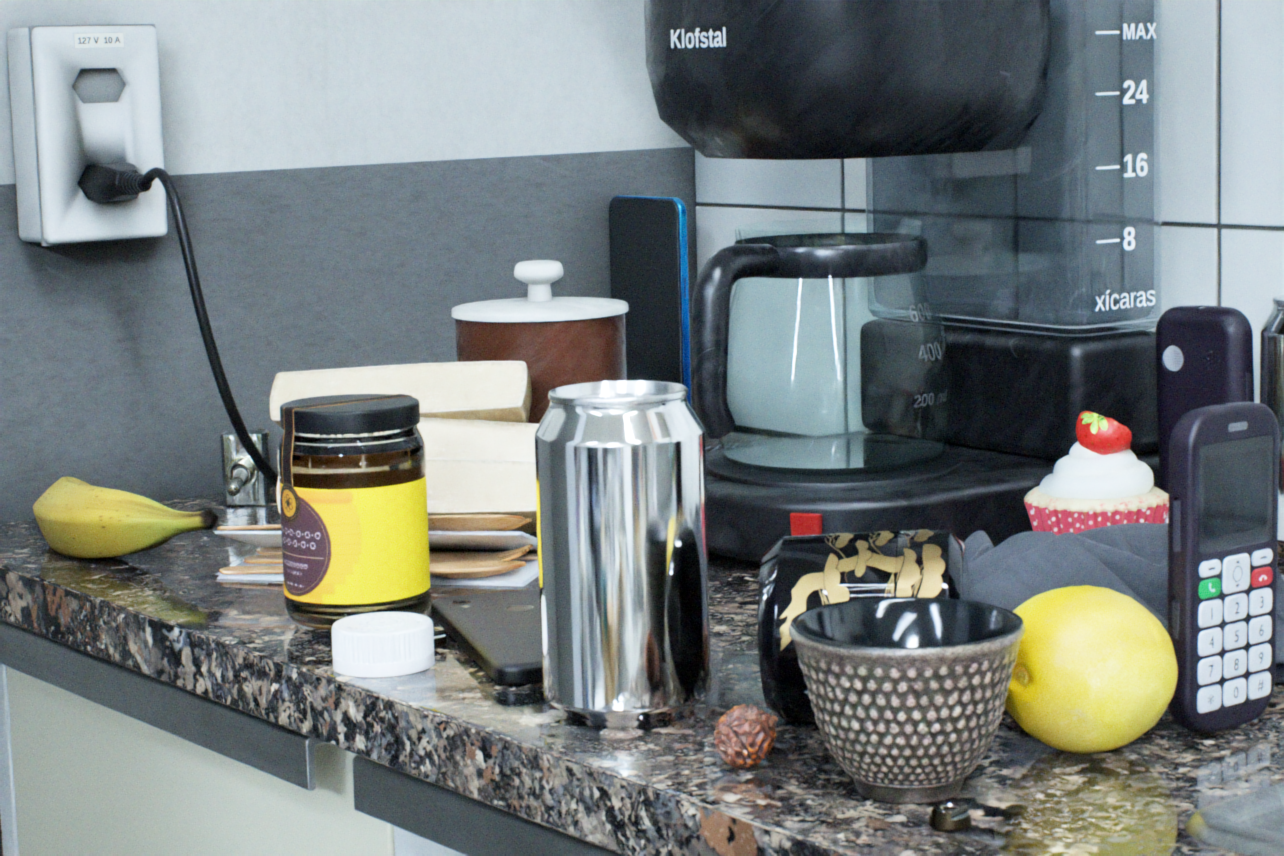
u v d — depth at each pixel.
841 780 0.875
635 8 1.685
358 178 1.564
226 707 1.138
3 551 1.347
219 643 1.121
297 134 1.534
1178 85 1.384
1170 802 0.839
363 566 1.108
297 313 1.546
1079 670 0.869
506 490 1.256
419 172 1.591
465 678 1.037
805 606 0.918
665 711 0.948
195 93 1.489
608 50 1.674
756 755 0.885
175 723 1.178
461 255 1.616
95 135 1.405
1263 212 1.348
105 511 1.288
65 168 1.395
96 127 1.405
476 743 0.962
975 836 0.808
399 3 1.571
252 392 1.531
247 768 1.198
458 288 1.617
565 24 1.650
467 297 1.622
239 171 1.512
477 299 1.627
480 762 0.961
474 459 1.264
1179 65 1.382
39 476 1.450
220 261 1.510
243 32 1.505
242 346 1.524
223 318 1.514
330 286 1.558
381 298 1.582
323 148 1.546
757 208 1.680
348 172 1.559
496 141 1.625
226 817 1.221
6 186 1.422
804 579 0.923
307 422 1.104
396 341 1.592
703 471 0.955
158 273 1.485
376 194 1.573
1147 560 1.085
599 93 1.673
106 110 1.408
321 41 1.539
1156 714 0.888
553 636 0.954
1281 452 1.226
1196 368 1.262
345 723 1.040
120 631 1.201
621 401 0.933
